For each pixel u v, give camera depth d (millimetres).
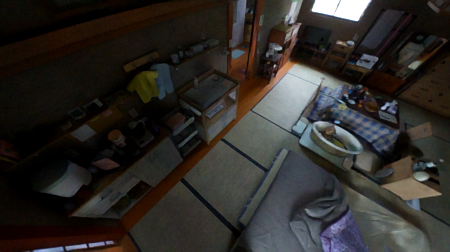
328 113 2579
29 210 912
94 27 920
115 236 1508
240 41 4847
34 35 757
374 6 2822
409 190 1659
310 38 3839
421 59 2712
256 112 2895
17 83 797
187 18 1465
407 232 1517
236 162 2243
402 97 3108
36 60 807
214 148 2403
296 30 3248
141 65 1366
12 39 703
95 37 974
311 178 1882
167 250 1561
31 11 705
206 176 2111
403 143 2370
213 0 1532
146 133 1559
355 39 3375
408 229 1536
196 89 1999
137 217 1769
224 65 2452
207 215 1790
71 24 852
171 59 1595
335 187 1696
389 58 3044
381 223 1590
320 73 3802
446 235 1536
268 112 2892
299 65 4058
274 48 2980
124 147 1502
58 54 870
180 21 1425
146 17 1134
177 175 2122
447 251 1444
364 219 1626
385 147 2226
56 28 811
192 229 1694
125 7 1022
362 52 3444
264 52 3427
